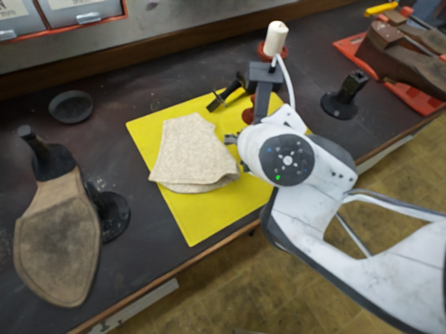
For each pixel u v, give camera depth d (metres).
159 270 0.515
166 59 0.873
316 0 1.069
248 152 0.356
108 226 0.534
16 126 0.673
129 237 0.545
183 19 0.836
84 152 0.648
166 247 0.540
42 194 0.318
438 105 0.821
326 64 0.935
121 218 0.551
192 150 0.636
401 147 1.914
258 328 1.218
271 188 0.636
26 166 0.614
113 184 0.608
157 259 0.526
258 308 1.263
